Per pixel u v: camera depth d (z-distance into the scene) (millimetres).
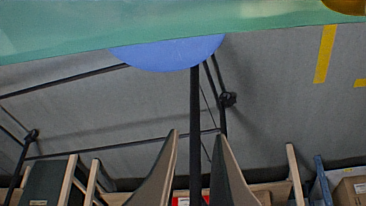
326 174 1897
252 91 1485
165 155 90
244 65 1353
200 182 687
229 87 1460
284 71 1386
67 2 251
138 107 1556
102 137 1762
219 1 259
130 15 266
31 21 264
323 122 1705
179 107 1564
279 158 2003
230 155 94
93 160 1930
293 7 263
